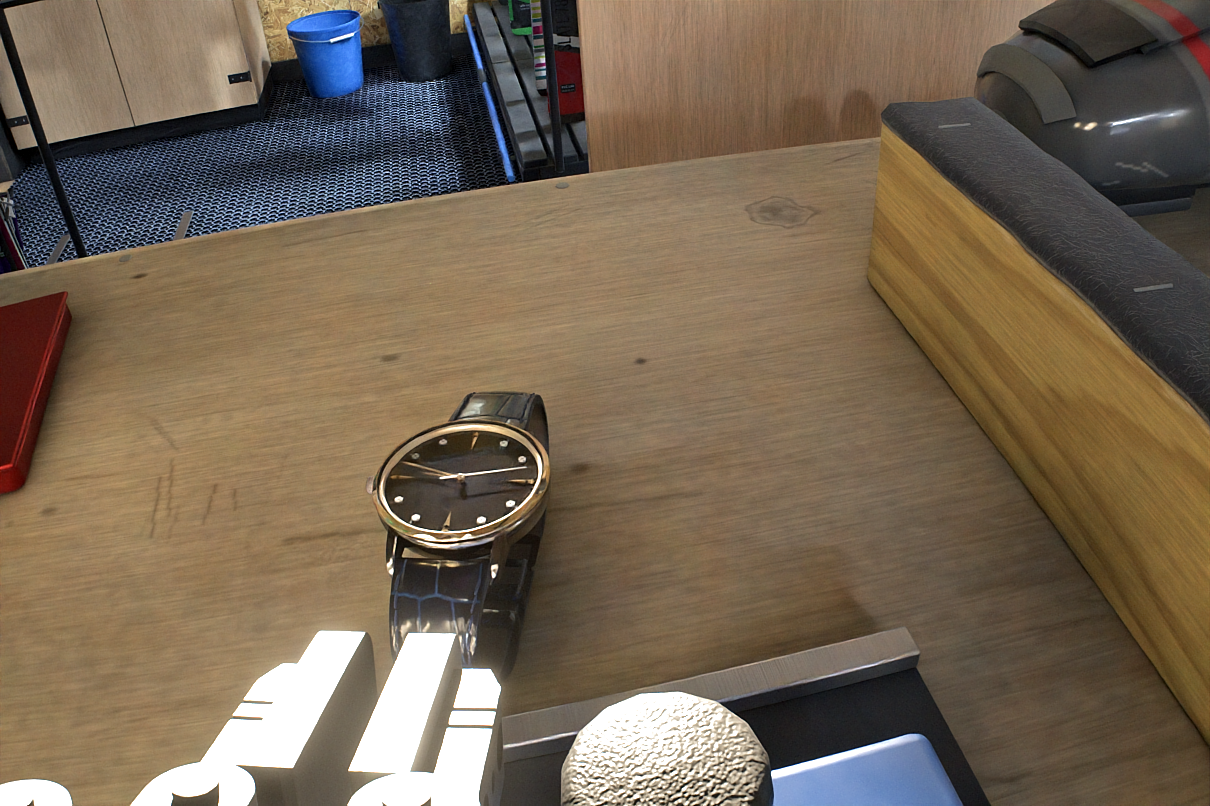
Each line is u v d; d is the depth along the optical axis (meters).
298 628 0.230
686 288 0.345
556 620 0.228
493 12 3.472
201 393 0.313
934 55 0.916
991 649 0.211
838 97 0.926
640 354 0.314
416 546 0.191
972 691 0.202
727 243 0.370
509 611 0.216
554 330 0.328
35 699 0.214
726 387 0.297
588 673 0.215
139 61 2.973
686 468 0.268
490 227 0.394
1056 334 0.224
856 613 0.223
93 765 0.199
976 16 0.898
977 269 0.259
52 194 2.905
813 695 0.197
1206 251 0.347
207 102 3.107
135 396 0.314
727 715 0.125
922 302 0.298
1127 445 0.202
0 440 0.279
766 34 0.874
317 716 0.109
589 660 0.218
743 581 0.234
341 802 0.116
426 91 3.338
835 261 0.354
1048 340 0.228
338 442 0.287
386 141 2.984
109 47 2.923
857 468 0.263
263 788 0.099
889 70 0.918
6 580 0.247
